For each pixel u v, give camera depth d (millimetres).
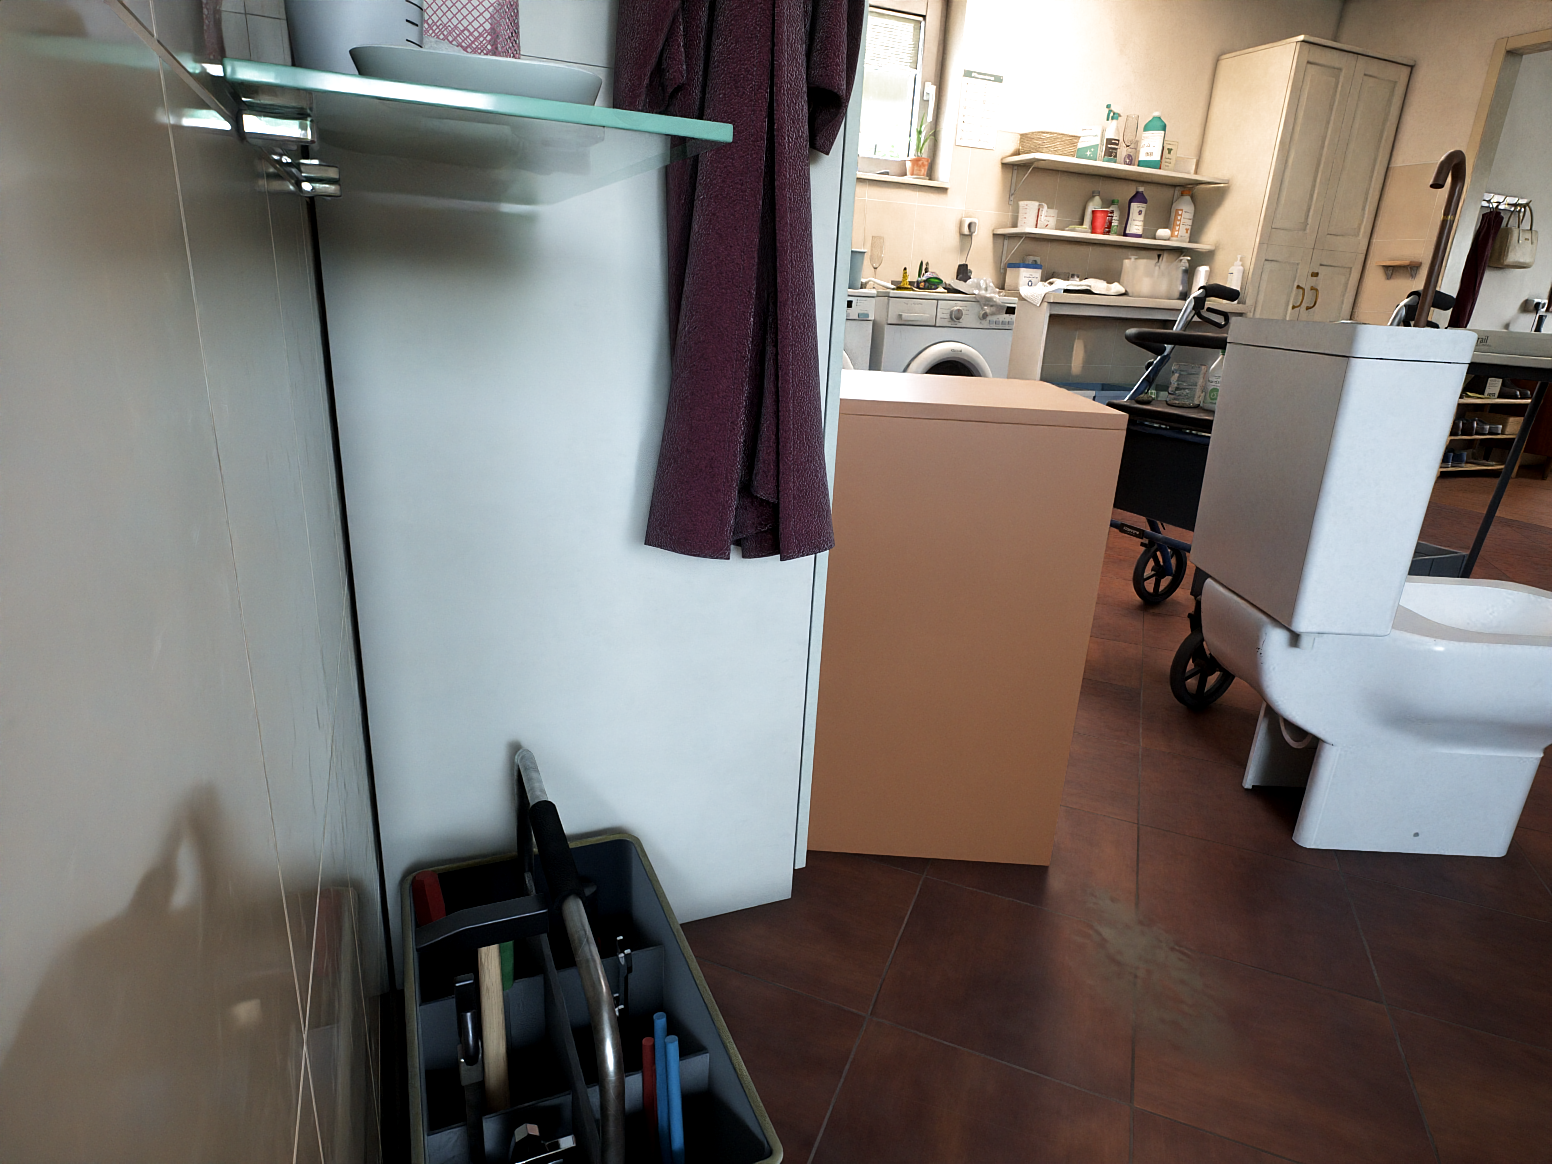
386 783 993
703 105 857
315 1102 359
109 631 159
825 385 1052
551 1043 900
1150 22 4130
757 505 958
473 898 1024
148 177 215
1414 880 1404
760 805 1209
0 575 118
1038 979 1154
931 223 4013
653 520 898
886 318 3386
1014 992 1130
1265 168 4147
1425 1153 942
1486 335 1994
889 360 3442
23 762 120
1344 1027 1104
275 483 399
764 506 956
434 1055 892
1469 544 3602
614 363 947
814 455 892
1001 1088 991
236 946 240
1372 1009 1135
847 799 1364
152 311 208
